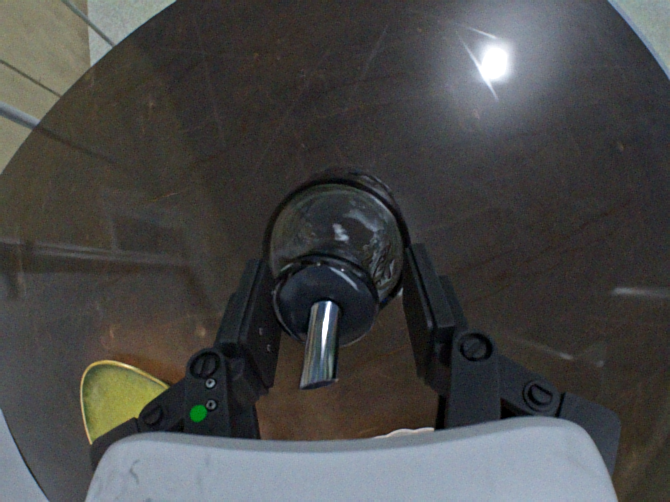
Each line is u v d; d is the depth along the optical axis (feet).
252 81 0.911
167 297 0.884
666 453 0.656
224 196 0.889
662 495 0.622
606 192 0.784
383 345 0.820
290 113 0.890
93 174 0.951
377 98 0.870
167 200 0.907
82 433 0.889
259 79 0.909
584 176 0.795
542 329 0.780
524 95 0.830
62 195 0.964
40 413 0.919
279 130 0.888
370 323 0.284
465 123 0.842
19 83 2.139
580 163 0.799
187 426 0.193
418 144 0.849
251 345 0.271
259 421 0.833
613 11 0.812
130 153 0.937
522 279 0.797
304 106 0.887
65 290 0.931
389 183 0.849
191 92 0.931
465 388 0.199
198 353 0.253
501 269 0.805
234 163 0.894
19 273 0.972
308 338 0.231
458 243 0.821
